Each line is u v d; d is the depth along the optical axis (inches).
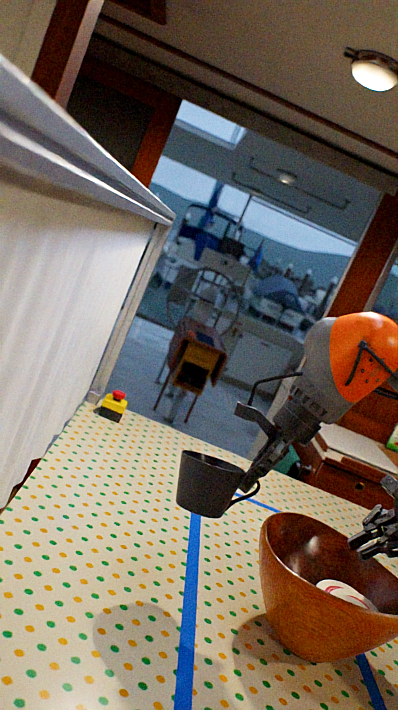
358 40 57.79
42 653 31.62
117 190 26.80
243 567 49.32
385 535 42.01
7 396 29.26
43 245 24.60
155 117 99.88
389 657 45.46
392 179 102.61
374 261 108.35
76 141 15.65
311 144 100.96
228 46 75.53
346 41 59.17
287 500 68.29
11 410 32.91
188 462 39.41
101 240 37.33
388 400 114.24
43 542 41.08
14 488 113.80
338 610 35.82
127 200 28.45
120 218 43.47
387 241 107.63
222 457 73.07
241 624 41.57
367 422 112.92
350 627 36.12
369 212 180.68
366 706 38.68
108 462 57.93
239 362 283.60
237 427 217.99
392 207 106.34
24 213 20.29
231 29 69.32
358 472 88.40
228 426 214.36
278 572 38.12
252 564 50.45
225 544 51.85
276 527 44.98
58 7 28.30
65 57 28.79
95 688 30.86
